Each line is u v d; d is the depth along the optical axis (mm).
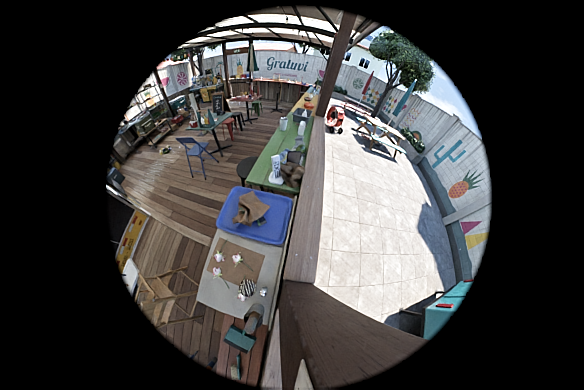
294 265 491
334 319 128
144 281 343
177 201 1418
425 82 2284
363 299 1177
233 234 599
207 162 1925
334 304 201
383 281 1331
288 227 632
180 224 1264
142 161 1616
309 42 2111
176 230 1204
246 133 2570
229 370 304
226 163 1979
